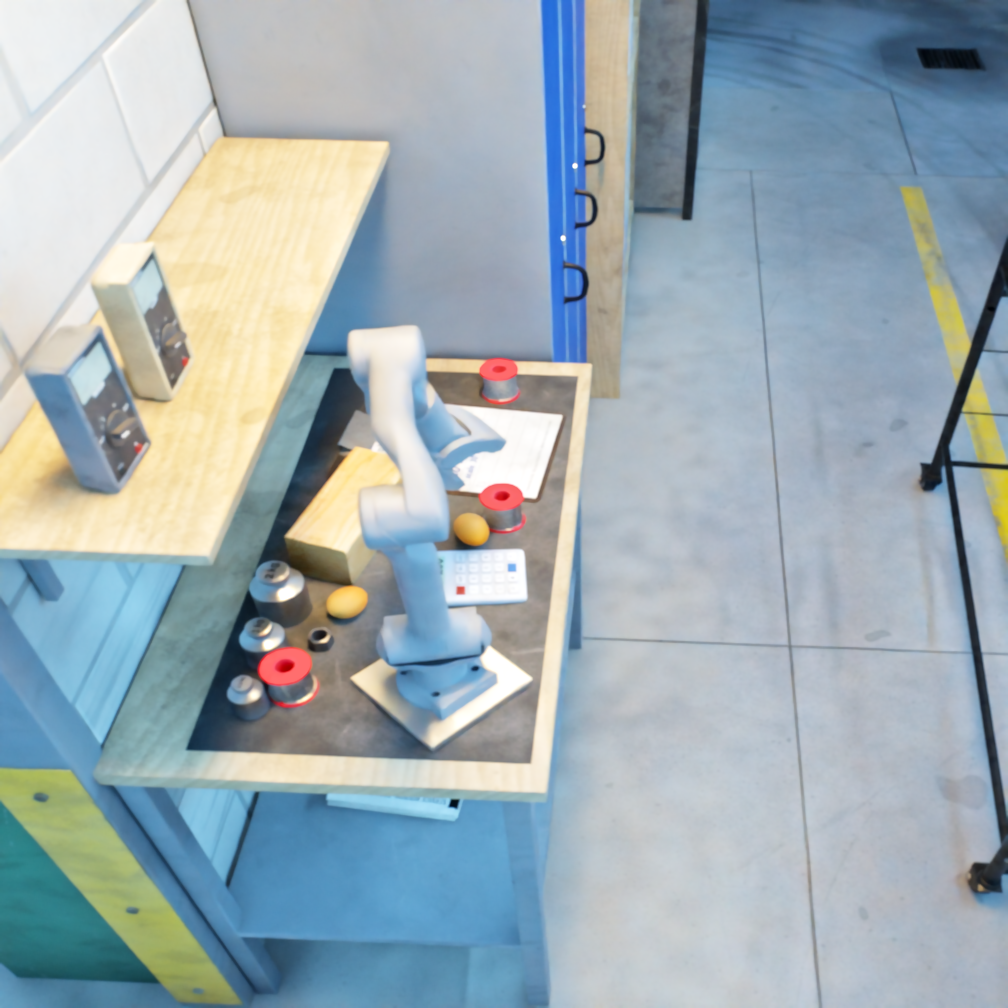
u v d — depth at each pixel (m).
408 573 1.149
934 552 2.828
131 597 1.456
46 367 0.975
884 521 2.909
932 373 3.380
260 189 1.541
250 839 1.895
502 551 1.618
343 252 1.437
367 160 1.607
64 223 1.244
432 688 1.409
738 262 3.830
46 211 1.206
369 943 2.072
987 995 2.016
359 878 1.846
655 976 2.033
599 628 2.633
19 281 1.160
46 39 1.190
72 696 1.313
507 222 1.779
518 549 1.639
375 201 1.759
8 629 1.159
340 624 1.530
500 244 1.812
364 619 1.538
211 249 1.424
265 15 1.539
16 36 1.135
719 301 3.653
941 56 5.185
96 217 1.315
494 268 1.848
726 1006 1.996
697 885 2.164
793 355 3.439
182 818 1.532
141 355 1.147
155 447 1.142
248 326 1.301
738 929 2.100
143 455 1.127
